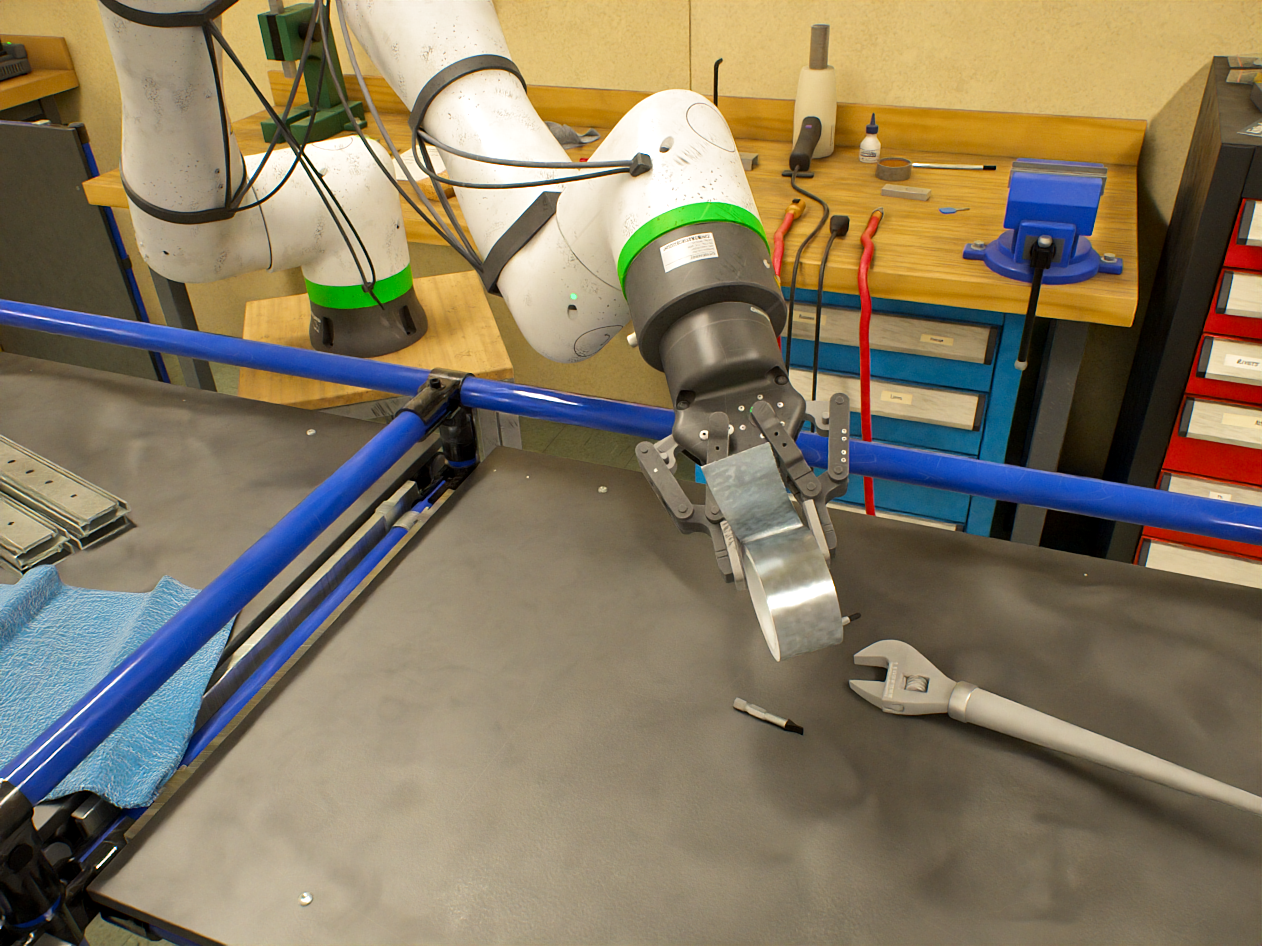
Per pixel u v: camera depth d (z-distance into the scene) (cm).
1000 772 64.3
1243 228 139.9
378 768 66.6
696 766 65.7
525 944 56.0
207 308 306.1
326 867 60.6
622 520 87.9
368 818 63.3
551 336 80.0
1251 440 154.0
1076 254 148.2
